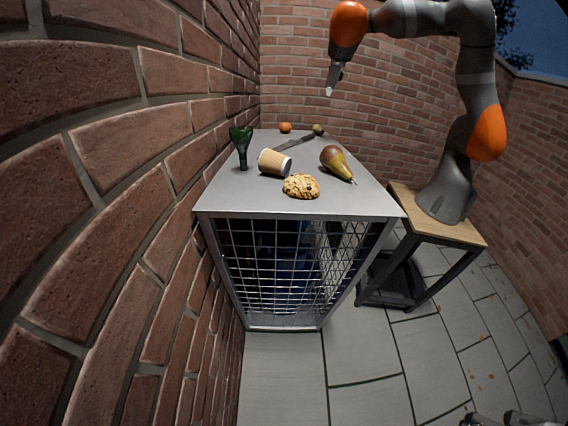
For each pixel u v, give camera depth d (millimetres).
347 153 579
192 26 189
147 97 153
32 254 53
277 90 1130
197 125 292
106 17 61
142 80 137
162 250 212
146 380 139
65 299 73
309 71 1027
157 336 179
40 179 58
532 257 703
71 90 65
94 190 108
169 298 221
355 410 522
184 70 210
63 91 59
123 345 121
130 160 146
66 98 63
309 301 969
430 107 1075
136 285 157
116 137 122
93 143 98
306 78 1063
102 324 104
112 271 125
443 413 398
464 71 274
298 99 1172
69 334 68
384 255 1114
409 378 593
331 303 618
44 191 62
